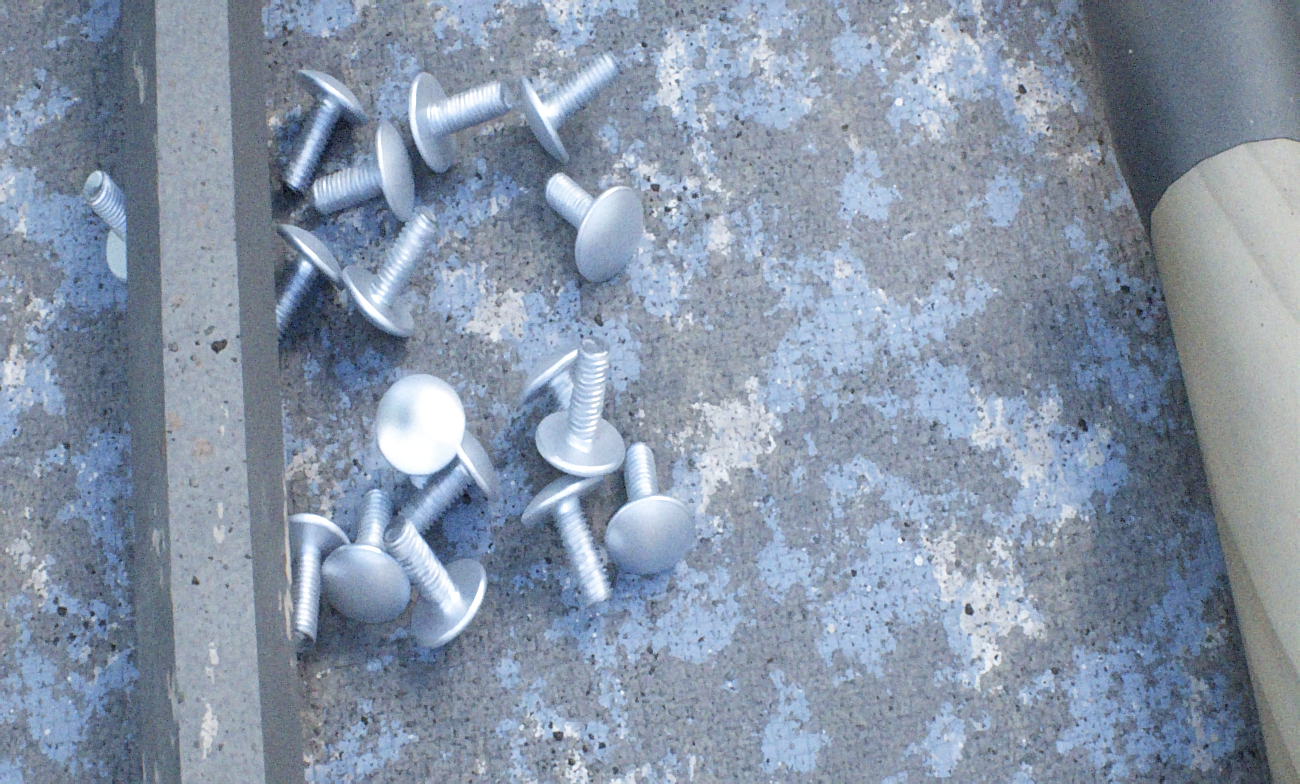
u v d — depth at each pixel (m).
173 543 0.361
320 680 0.391
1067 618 0.398
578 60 0.441
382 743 0.387
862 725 0.390
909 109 0.438
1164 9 0.398
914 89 0.440
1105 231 0.429
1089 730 0.390
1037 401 0.415
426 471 0.388
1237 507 0.374
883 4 0.448
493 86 0.419
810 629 0.397
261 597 0.362
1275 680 0.362
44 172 0.429
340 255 0.424
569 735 0.388
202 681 0.353
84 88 0.437
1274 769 0.364
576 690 0.392
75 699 0.388
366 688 0.391
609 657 0.394
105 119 0.435
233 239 0.384
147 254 0.385
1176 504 0.407
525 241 0.426
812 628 0.397
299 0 0.446
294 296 0.412
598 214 0.411
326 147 0.433
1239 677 0.394
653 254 0.425
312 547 0.388
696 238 0.427
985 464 0.410
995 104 0.439
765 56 0.443
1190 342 0.388
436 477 0.396
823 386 0.415
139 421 0.378
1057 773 0.387
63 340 0.415
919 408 0.414
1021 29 0.446
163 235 0.382
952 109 0.439
